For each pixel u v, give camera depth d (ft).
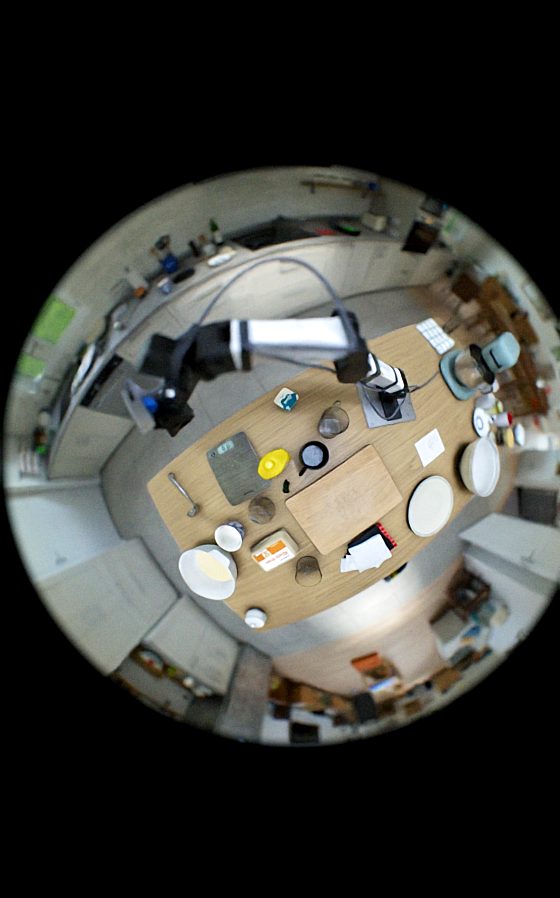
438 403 1.906
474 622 2.341
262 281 2.972
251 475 1.821
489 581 3.010
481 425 1.874
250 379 4.961
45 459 1.909
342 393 1.910
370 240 2.205
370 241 2.279
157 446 4.899
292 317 5.051
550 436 4.857
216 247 2.087
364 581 1.823
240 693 1.941
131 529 4.783
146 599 3.091
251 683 2.621
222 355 0.645
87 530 3.259
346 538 1.779
